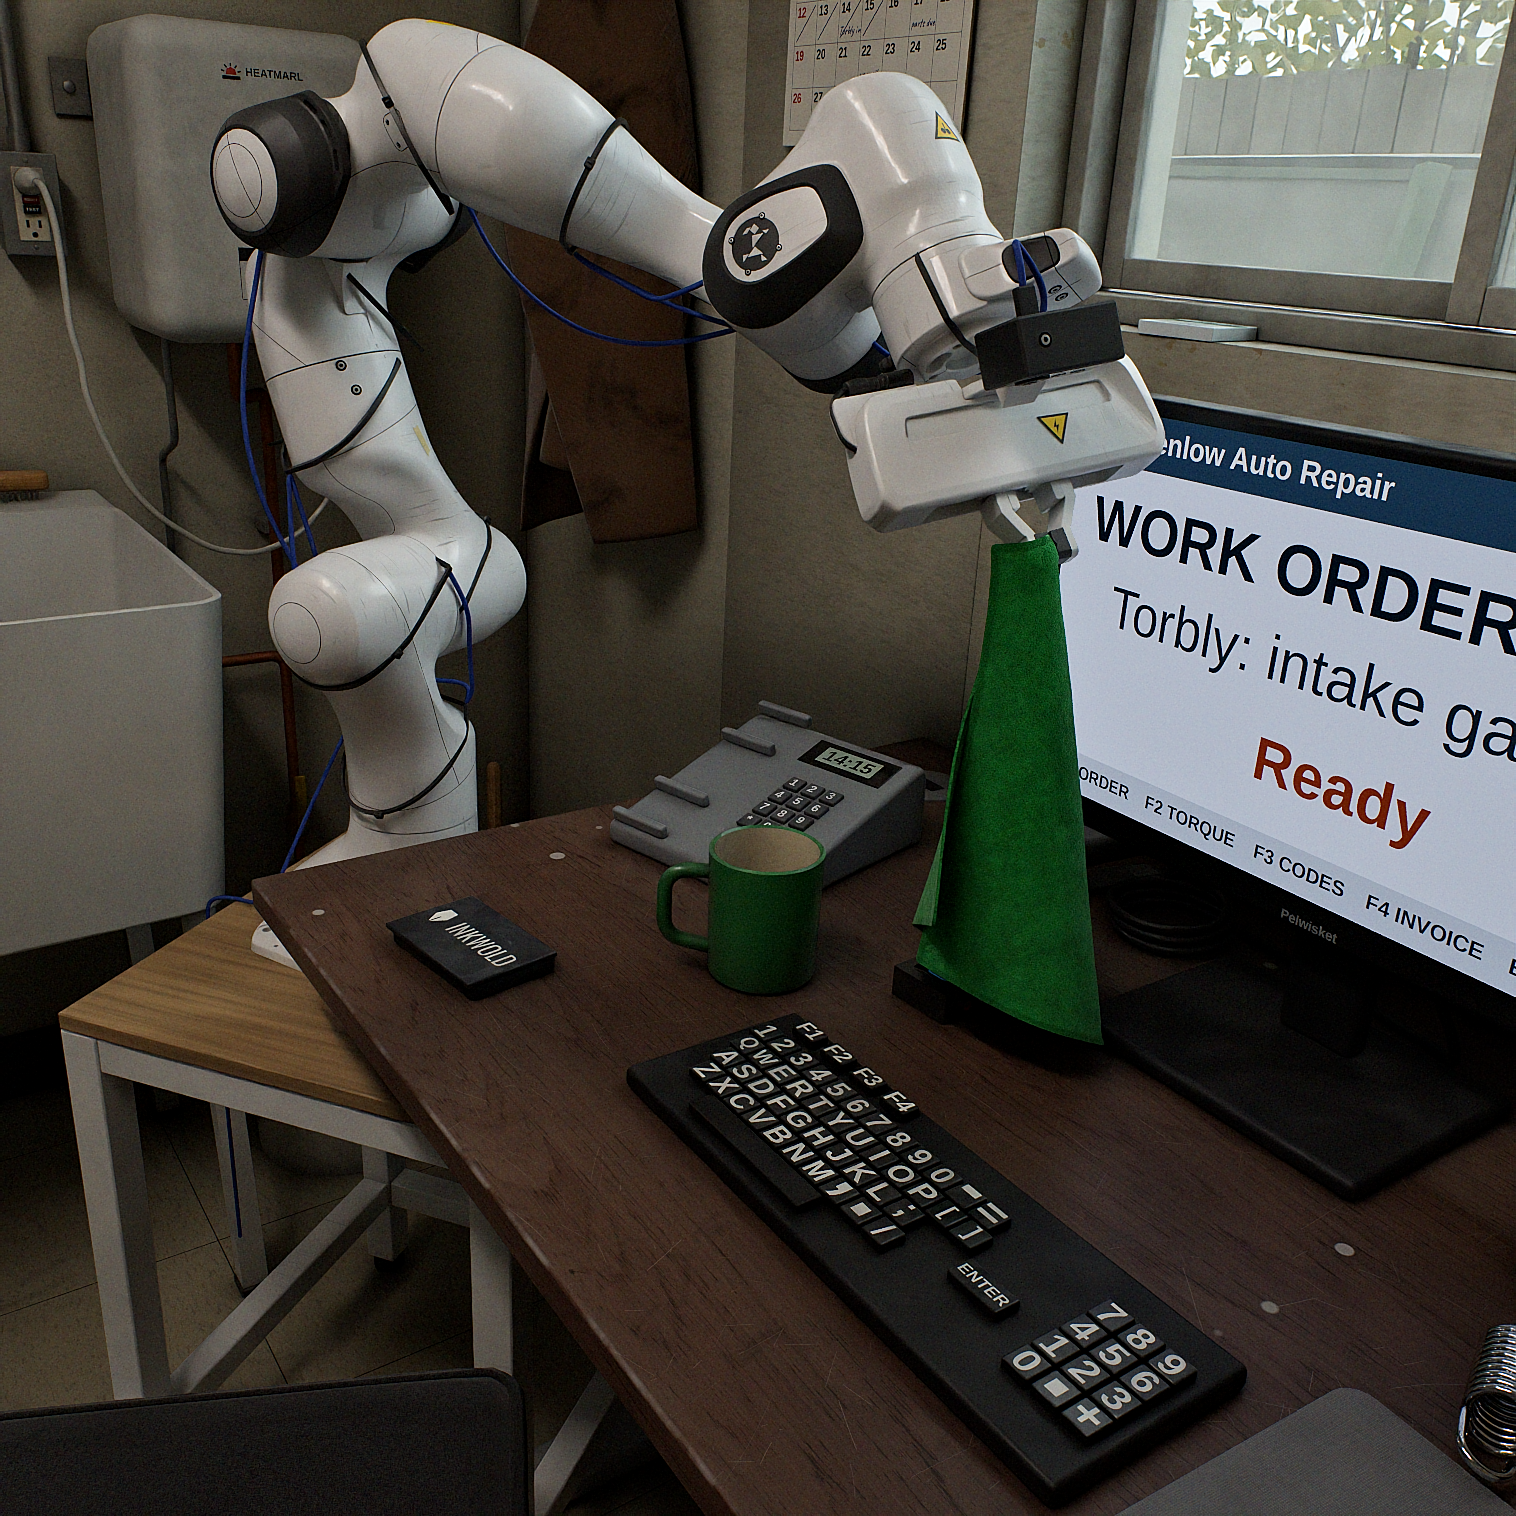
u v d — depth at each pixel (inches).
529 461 71.23
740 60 62.20
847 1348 27.49
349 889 44.21
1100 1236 30.86
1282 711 35.21
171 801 56.78
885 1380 26.79
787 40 59.38
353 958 40.31
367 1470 36.64
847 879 46.53
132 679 54.09
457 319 80.86
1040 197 51.19
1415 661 32.11
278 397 44.76
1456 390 38.79
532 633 89.47
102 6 66.58
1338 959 36.53
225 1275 68.64
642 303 65.67
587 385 67.70
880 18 54.10
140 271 64.10
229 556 77.93
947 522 56.31
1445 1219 31.98
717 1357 27.12
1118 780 40.03
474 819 50.22
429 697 46.42
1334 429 33.00
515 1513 36.46
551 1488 51.92
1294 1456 25.44
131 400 72.65
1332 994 36.86
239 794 82.64
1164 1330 27.59
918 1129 33.19
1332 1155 33.05
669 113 63.58
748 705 70.42
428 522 46.83
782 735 51.05
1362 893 34.24
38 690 52.33
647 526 69.18
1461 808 31.81
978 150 51.63
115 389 72.07
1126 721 39.41
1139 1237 30.89
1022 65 49.30
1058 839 34.45
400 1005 38.13
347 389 44.19
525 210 38.57
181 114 61.35
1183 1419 25.92
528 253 66.25
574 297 66.53
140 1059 46.73
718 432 68.51
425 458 46.07
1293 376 42.75
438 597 45.86
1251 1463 25.24
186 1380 55.77
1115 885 45.13
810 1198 30.34
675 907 44.12
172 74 60.68
